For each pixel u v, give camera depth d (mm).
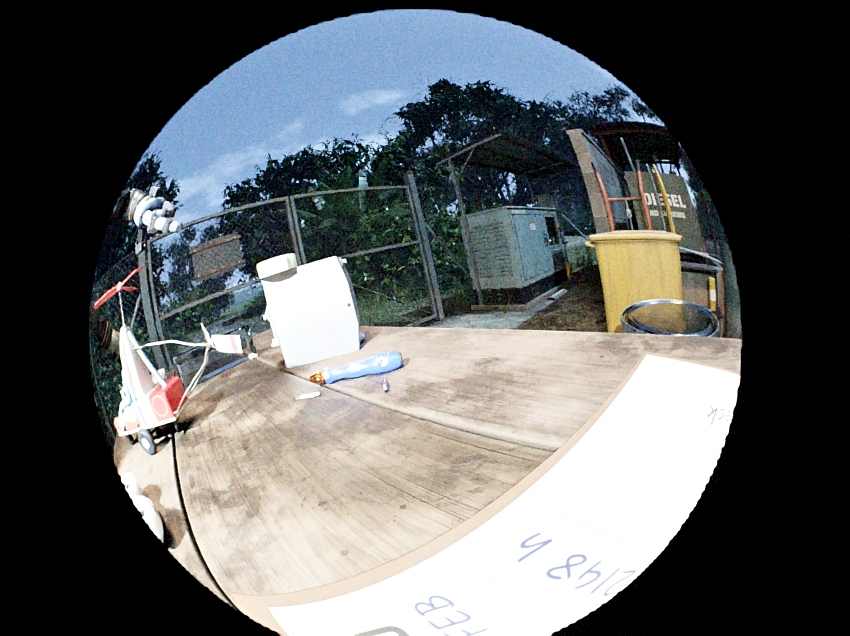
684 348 180
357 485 151
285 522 123
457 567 84
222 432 236
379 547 105
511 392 215
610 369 201
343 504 136
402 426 204
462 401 220
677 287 961
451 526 111
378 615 63
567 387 198
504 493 119
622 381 173
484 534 97
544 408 182
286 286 376
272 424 241
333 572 91
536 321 3045
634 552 52
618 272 1211
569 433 150
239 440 218
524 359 265
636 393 151
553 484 112
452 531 104
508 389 220
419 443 181
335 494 145
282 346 392
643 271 1096
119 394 1477
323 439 205
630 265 1143
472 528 103
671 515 54
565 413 170
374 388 278
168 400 213
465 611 61
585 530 80
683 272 1528
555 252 4180
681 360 161
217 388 378
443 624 56
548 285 4023
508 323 3214
